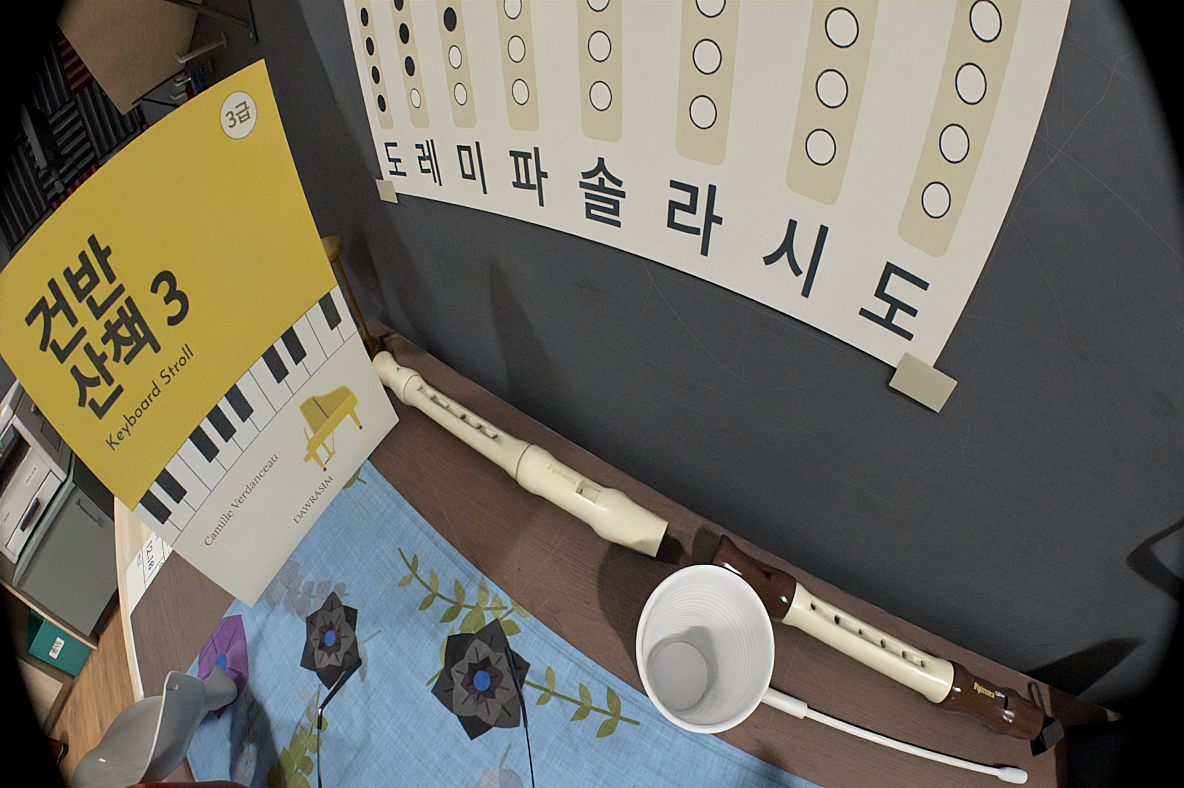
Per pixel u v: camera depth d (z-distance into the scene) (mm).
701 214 164
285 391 222
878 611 213
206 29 339
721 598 186
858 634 186
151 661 164
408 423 337
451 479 301
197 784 89
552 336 282
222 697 155
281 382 217
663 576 249
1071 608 111
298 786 148
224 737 151
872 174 110
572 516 280
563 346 282
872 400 162
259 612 218
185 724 100
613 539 252
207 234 142
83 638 557
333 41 219
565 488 265
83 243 72
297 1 208
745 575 221
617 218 191
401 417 342
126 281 101
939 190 96
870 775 149
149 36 243
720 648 200
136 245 102
